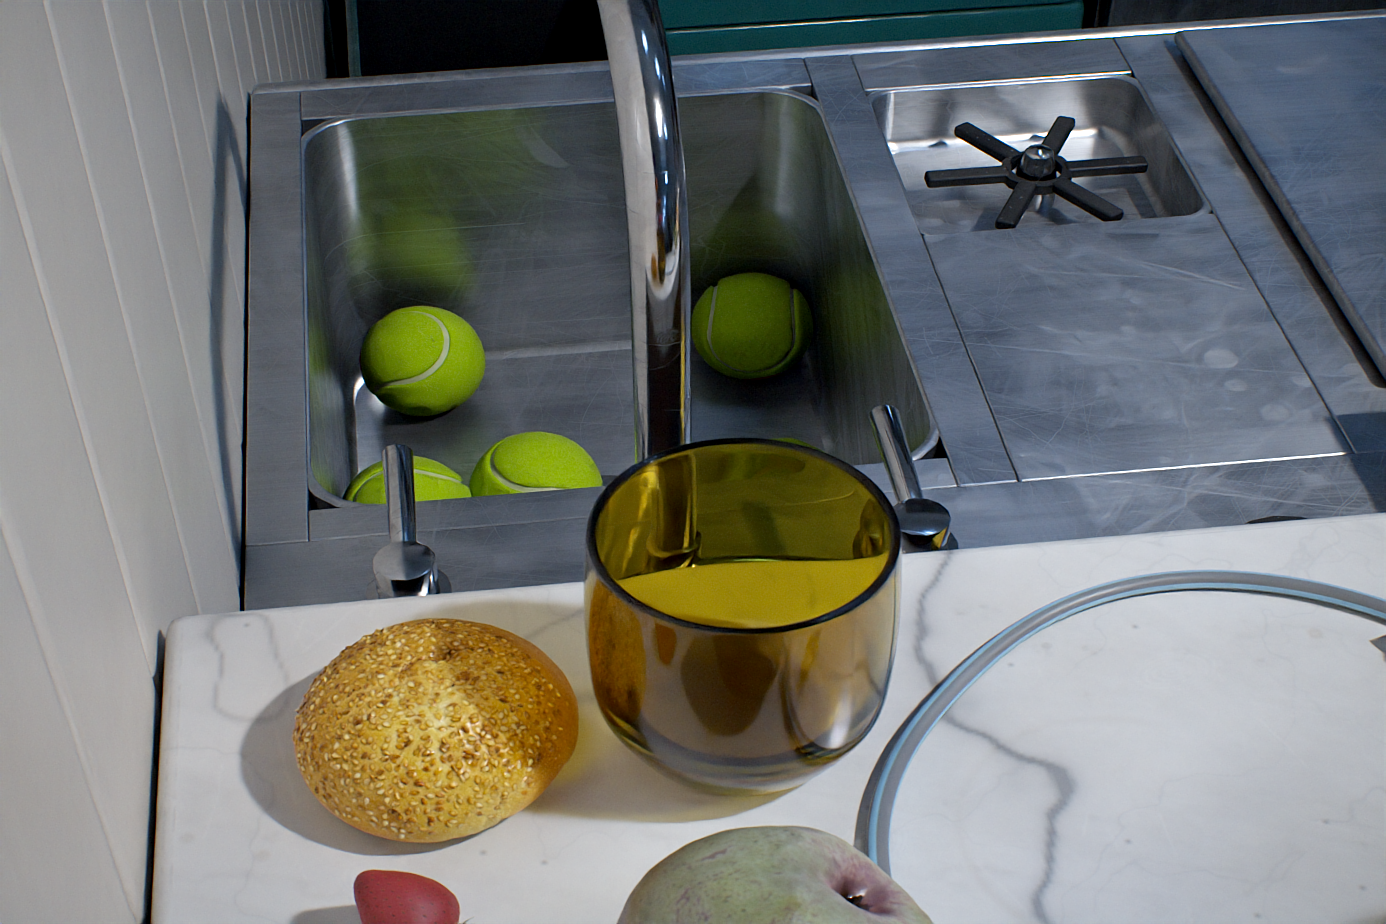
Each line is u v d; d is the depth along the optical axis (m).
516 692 0.578
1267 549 0.662
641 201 0.678
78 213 0.586
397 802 0.562
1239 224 1.059
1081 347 0.986
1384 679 0.621
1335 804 0.586
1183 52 1.169
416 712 0.568
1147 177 1.154
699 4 2.319
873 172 1.096
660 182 0.675
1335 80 1.138
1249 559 0.659
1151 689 0.619
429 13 2.229
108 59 0.671
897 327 1.001
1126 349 0.985
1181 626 0.638
